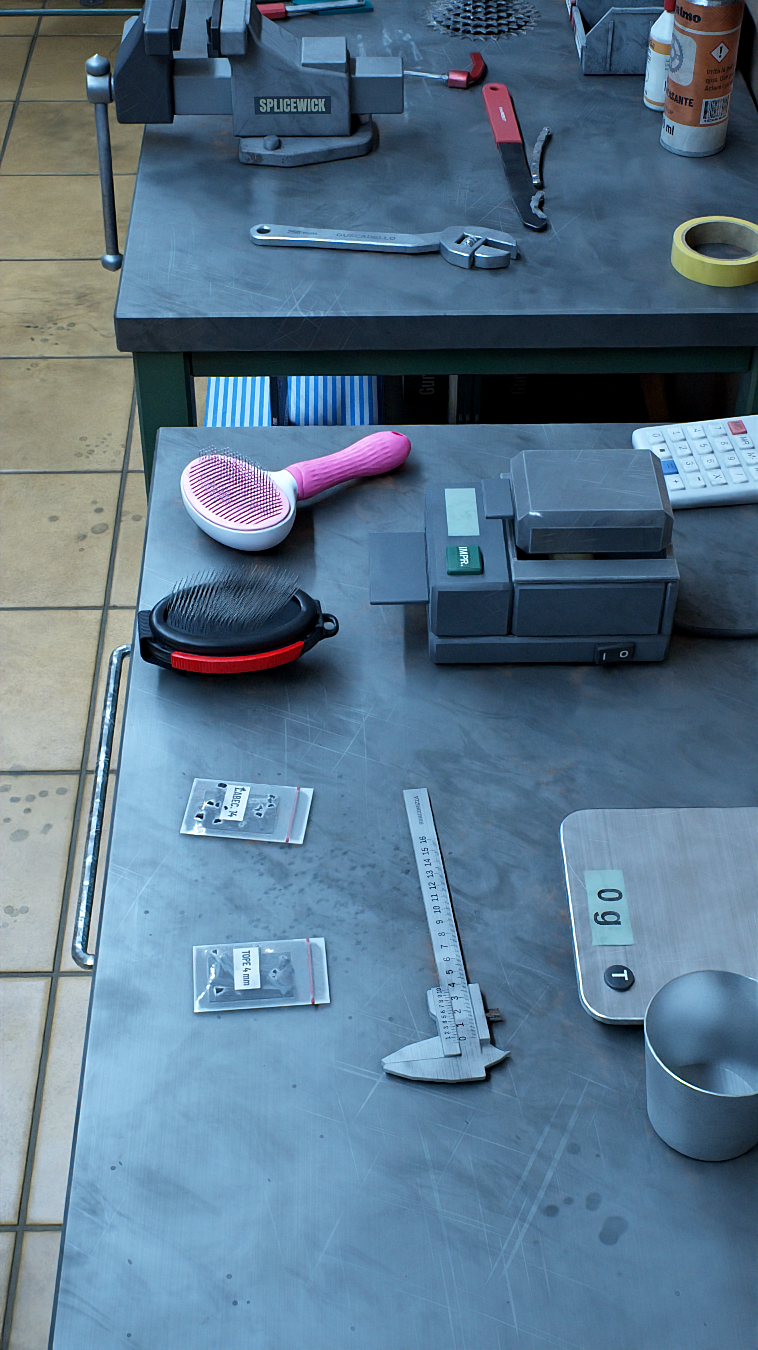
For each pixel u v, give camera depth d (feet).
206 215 5.786
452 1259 3.192
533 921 3.757
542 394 8.493
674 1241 3.219
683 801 4.010
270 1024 3.564
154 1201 3.275
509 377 8.369
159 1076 3.473
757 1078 3.421
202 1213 3.258
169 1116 3.408
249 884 3.830
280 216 5.782
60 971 7.244
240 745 4.136
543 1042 3.533
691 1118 3.237
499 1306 3.127
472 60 6.582
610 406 8.421
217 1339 3.082
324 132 6.059
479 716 4.208
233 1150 3.354
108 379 10.369
